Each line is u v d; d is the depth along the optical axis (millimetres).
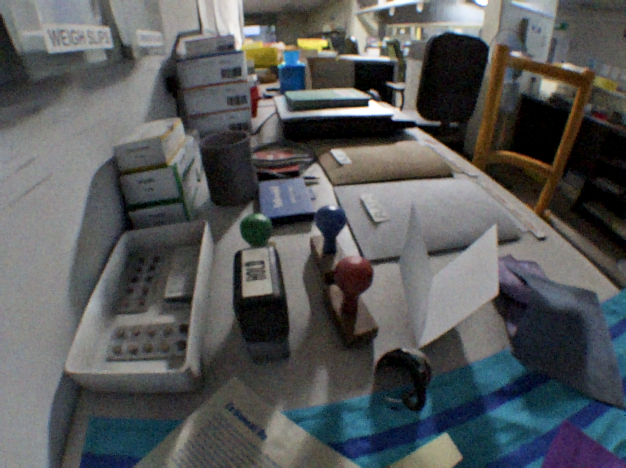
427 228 349
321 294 292
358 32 6097
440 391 197
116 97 337
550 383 181
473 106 1753
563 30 5077
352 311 243
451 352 226
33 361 155
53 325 188
